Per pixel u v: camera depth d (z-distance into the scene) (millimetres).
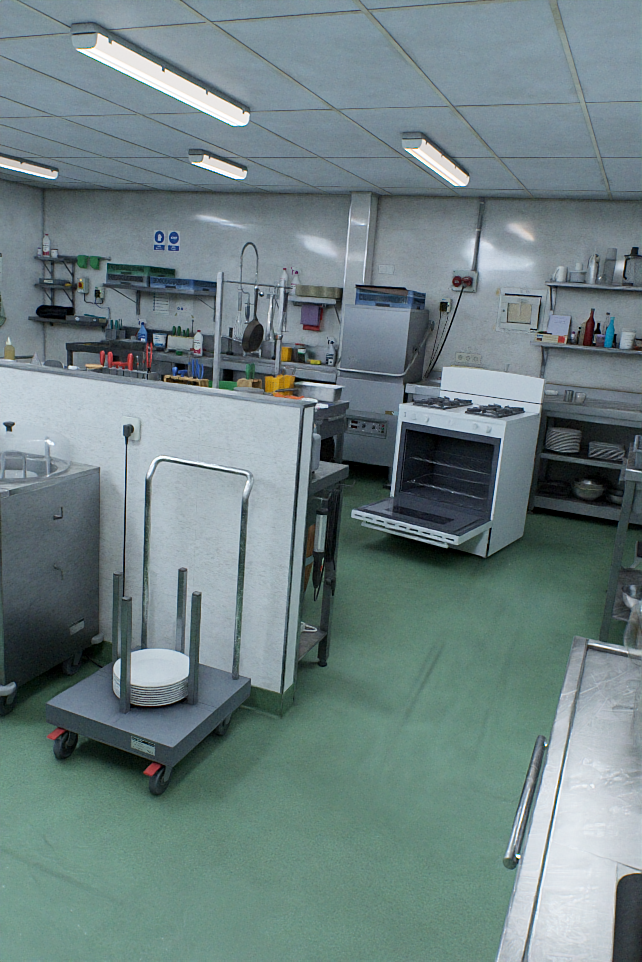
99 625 3124
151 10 2725
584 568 4845
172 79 3380
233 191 7334
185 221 7662
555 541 5386
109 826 2203
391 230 6836
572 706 1297
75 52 3294
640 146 4199
